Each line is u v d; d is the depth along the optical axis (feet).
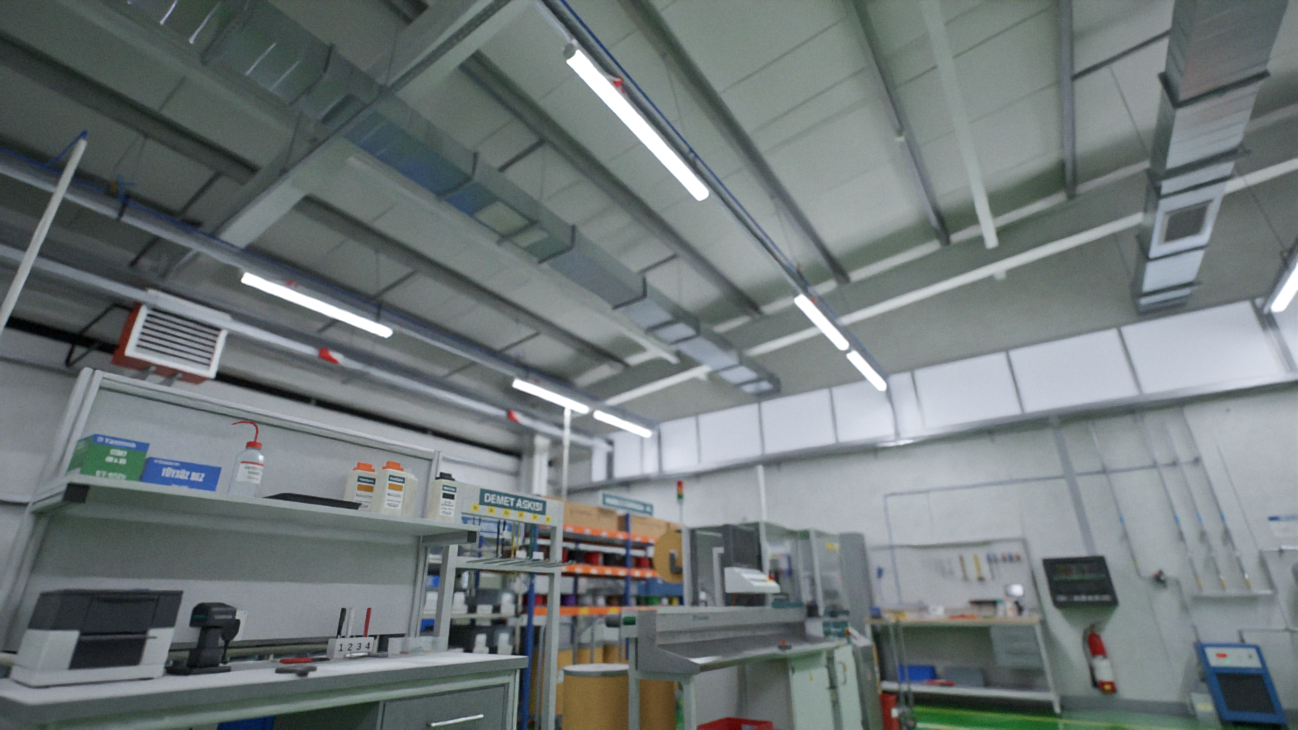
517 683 5.911
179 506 5.180
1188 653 19.390
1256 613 18.791
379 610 6.752
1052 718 18.811
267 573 5.902
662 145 12.474
